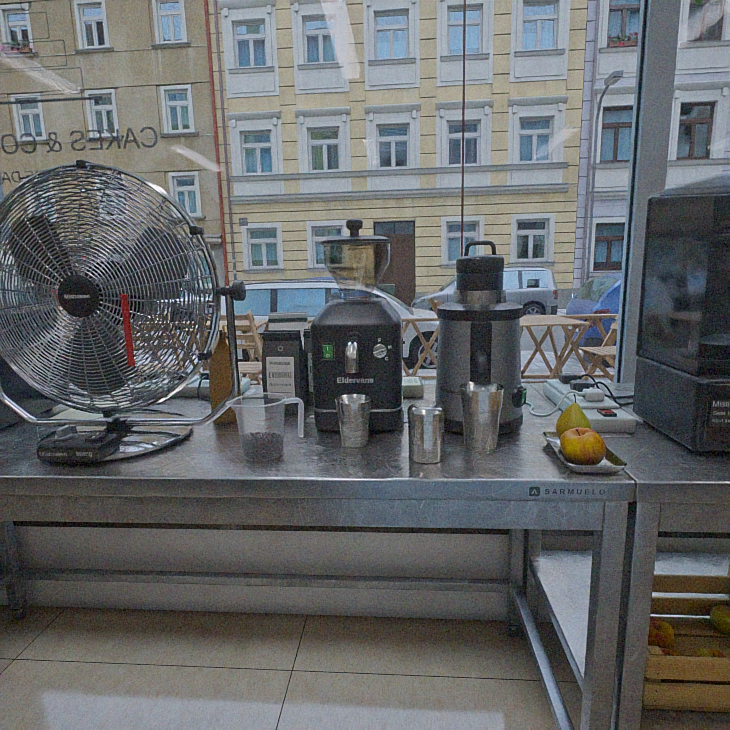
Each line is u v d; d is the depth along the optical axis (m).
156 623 1.713
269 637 1.634
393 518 0.859
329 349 1.029
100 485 0.883
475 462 0.898
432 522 0.854
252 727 1.312
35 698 1.421
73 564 1.771
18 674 1.508
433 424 0.884
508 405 1.021
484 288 1.009
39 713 1.371
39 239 0.938
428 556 1.657
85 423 1.072
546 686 1.195
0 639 1.656
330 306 1.059
